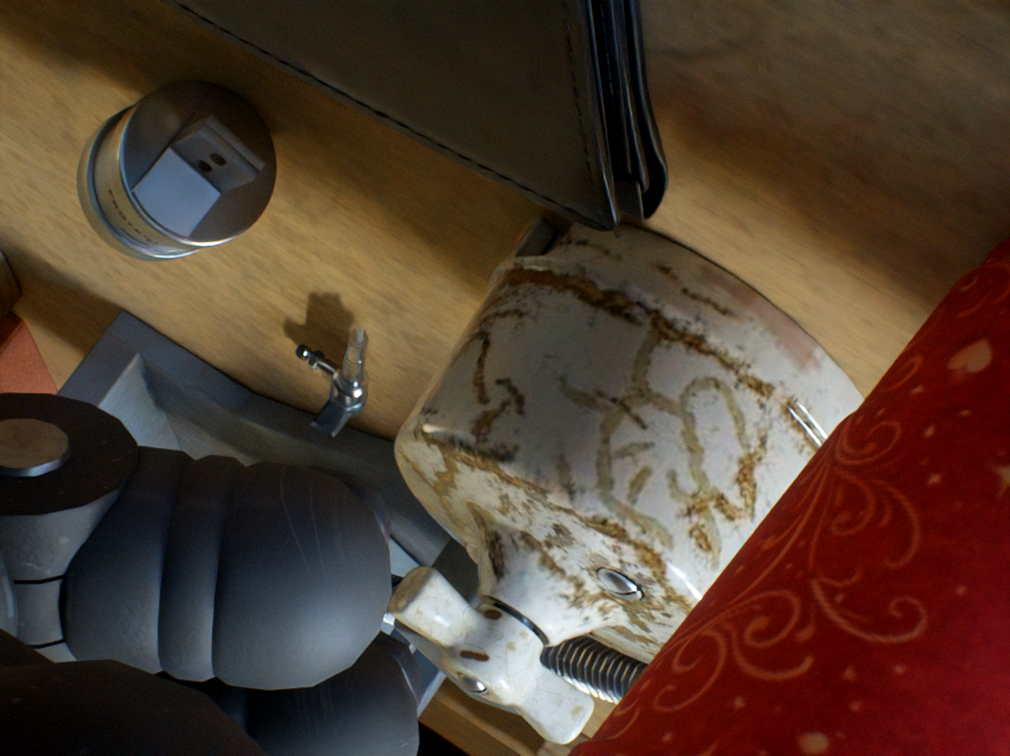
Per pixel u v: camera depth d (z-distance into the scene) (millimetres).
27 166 500
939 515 232
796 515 244
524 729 700
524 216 351
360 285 428
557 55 266
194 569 129
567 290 328
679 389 317
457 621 330
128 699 83
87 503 128
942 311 260
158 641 131
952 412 241
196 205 374
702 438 317
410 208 378
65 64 424
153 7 371
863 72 255
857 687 222
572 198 299
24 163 499
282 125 381
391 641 150
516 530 330
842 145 272
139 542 129
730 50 269
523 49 270
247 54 364
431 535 526
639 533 312
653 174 308
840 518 238
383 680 144
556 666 469
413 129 312
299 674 132
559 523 319
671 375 318
